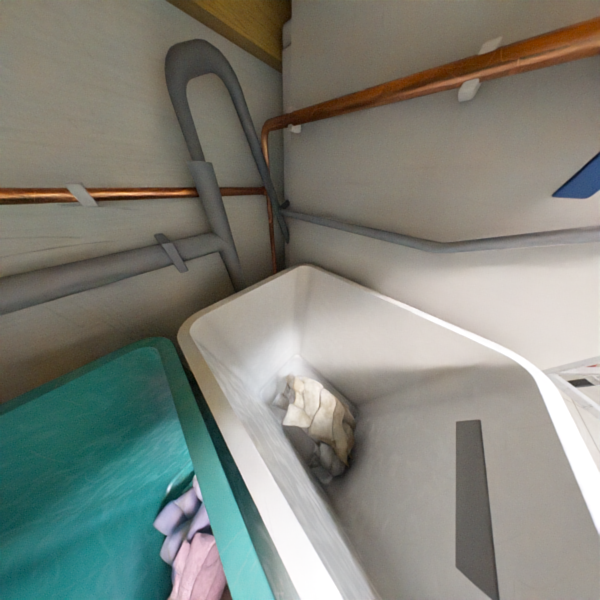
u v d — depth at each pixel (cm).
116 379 16.8
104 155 18.4
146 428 23.7
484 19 11.4
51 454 15.8
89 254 21.5
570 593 8.4
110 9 14.7
